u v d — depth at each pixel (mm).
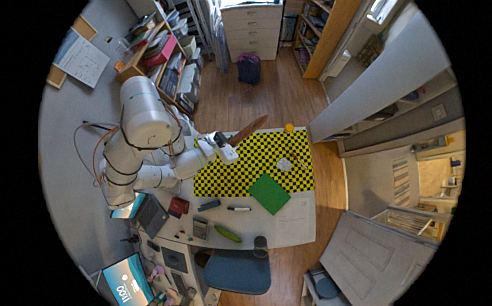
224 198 621
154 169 497
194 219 575
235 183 637
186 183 649
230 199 618
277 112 1515
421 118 322
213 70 1764
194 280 479
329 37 897
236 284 352
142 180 398
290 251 1097
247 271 452
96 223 322
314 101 1530
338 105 833
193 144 704
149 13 571
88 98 362
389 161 1239
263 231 565
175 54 1152
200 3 958
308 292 769
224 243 556
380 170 1227
